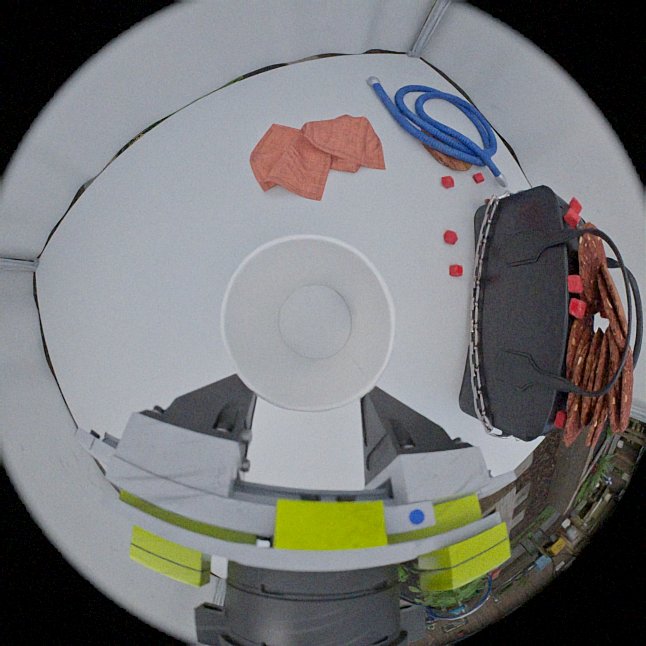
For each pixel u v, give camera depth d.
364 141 0.304
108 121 0.192
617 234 0.145
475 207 0.337
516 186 0.340
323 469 0.345
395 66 0.311
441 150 0.296
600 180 0.130
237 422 0.083
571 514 1.667
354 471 0.348
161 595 0.138
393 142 0.324
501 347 0.260
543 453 1.265
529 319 0.211
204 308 0.323
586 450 0.832
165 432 0.065
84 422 0.316
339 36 0.239
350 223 0.328
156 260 0.314
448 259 0.338
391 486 0.078
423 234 0.334
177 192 0.310
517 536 1.403
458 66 0.256
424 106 0.321
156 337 0.321
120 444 0.054
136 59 0.090
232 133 0.308
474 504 0.065
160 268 0.316
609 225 0.162
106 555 0.125
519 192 0.212
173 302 0.320
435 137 0.299
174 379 0.326
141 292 0.315
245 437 0.083
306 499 0.053
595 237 0.114
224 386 0.105
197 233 0.317
